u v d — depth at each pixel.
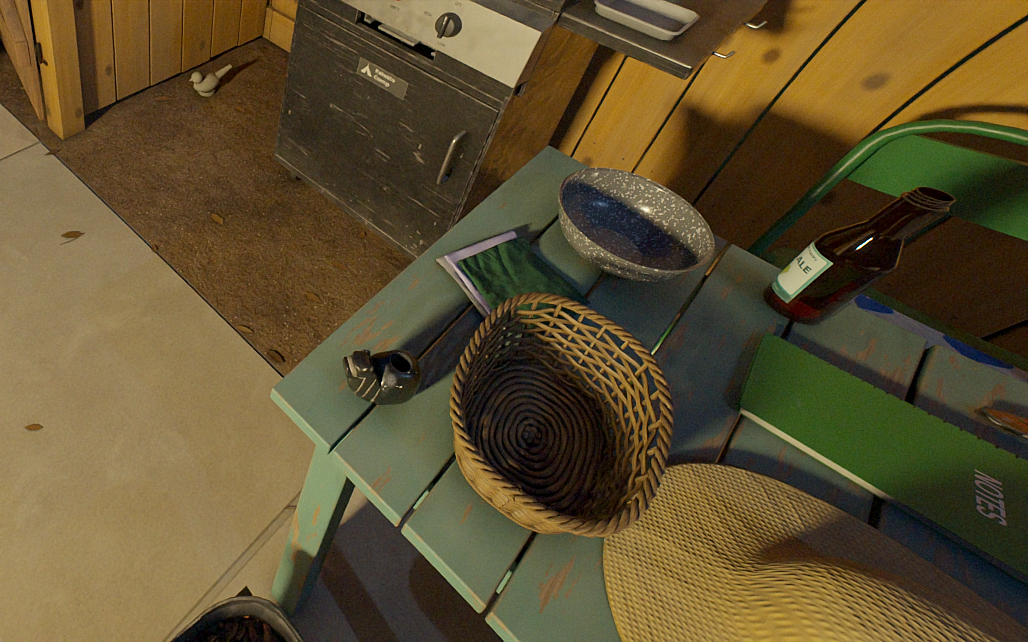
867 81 1.483
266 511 1.410
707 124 1.714
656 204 1.057
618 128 1.878
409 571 1.349
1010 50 1.368
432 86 1.521
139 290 1.796
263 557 1.347
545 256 1.023
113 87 2.303
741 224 1.757
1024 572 0.773
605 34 1.247
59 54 2.028
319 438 0.790
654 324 0.944
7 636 1.235
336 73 1.724
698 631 0.675
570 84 1.700
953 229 1.513
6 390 1.569
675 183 1.829
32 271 1.823
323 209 2.065
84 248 1.892
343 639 1.261
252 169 2.186
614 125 1.882
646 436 0.740
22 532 1.354
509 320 0.840
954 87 1.420
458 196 1.597
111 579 1.304
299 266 1.890
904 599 0.635
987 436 0.882
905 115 1.472
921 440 0.851
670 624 0.678
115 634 1.243
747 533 0.736
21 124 2.279
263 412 1.566
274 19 2.680
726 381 0.888
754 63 1.594
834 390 0.882
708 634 0.673
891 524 0.790
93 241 1.913
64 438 1.494
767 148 1.647
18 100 2.377
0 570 1.305
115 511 1.391
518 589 0.691
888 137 1.308
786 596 0.649
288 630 0.992
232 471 1.464
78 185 2.077
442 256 1.001
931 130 1.283
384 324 0.910
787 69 1.557
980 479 0.830
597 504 0.716
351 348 0.879
